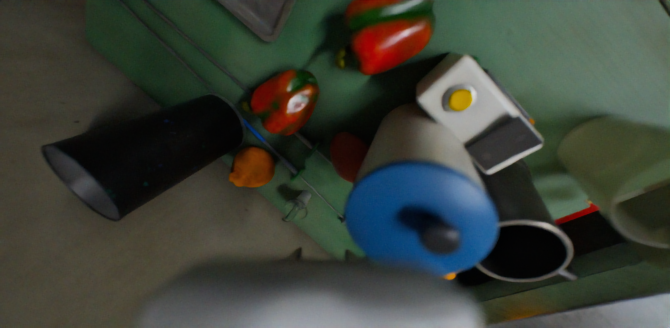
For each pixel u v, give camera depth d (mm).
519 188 225
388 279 62
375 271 66
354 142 302
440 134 190
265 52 320
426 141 172
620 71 220
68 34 402
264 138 392
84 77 376
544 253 221
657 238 271
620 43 212
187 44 352
